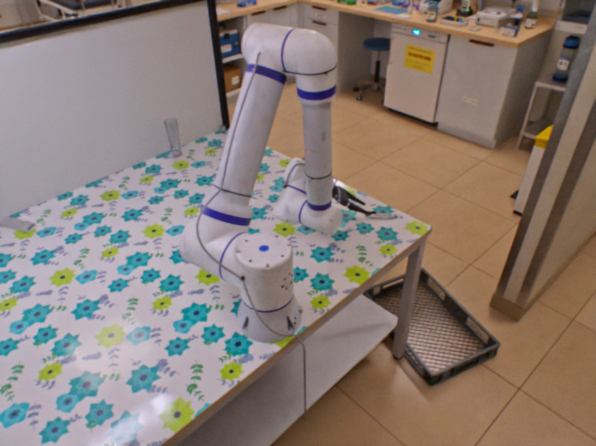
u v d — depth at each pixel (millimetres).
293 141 4138
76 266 1655
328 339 2084
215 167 2192
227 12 4282
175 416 1185
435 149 3951
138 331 1410
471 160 3787
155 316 1457
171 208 1930
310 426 2003
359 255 1662
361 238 1739
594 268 2738
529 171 2972
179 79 2203
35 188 1943
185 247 1368
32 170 1903
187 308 1480
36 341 1390
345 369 1956
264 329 1340
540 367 2208
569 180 1917
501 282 2402
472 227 3081
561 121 1841
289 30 1244
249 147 1306
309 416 2040
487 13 3663
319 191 1501
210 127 2456
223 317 1446
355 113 4582
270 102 1298
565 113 1817
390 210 1877
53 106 1854
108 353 1348
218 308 1477
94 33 1845
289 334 1339
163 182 2096
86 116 1965
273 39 1249
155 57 2070
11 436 1153
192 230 1364
